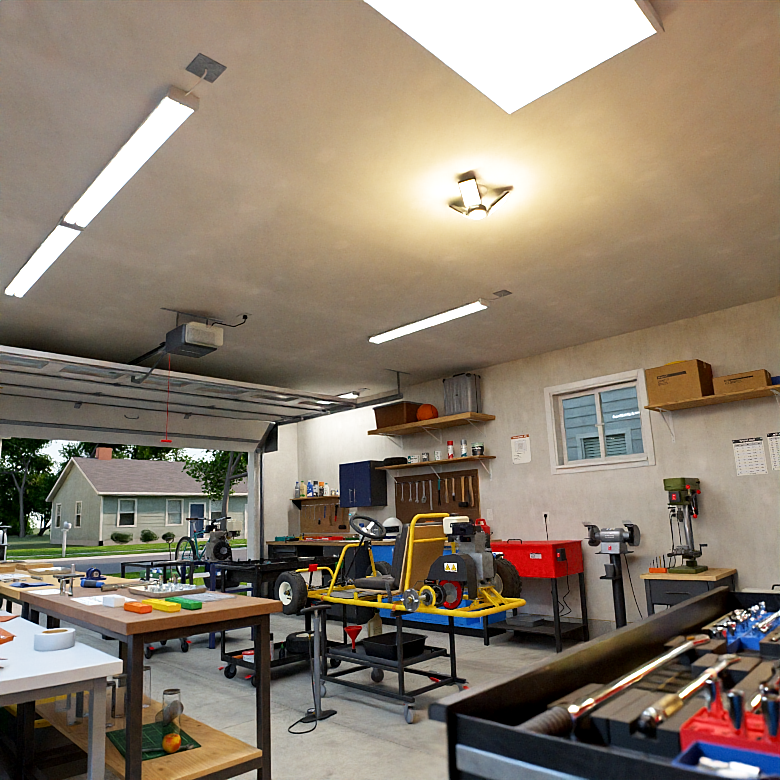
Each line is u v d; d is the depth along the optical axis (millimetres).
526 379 5930
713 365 4688
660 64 2021
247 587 5825
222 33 1828
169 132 2222
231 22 1787
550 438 5643
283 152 2468
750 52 1962
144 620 1688
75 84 2005
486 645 5180
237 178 2642
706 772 453
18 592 2491
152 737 2028
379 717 3414
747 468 4418
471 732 612
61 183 2600
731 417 4546
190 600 1940
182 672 4573
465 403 6097
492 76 2012
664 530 4801
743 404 4495
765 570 4244
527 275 3879
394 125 2323
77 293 3862
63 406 5985
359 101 2176
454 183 2757
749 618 1223
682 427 4803
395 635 3937
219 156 2473
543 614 5473
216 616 1848
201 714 3545
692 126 2370
